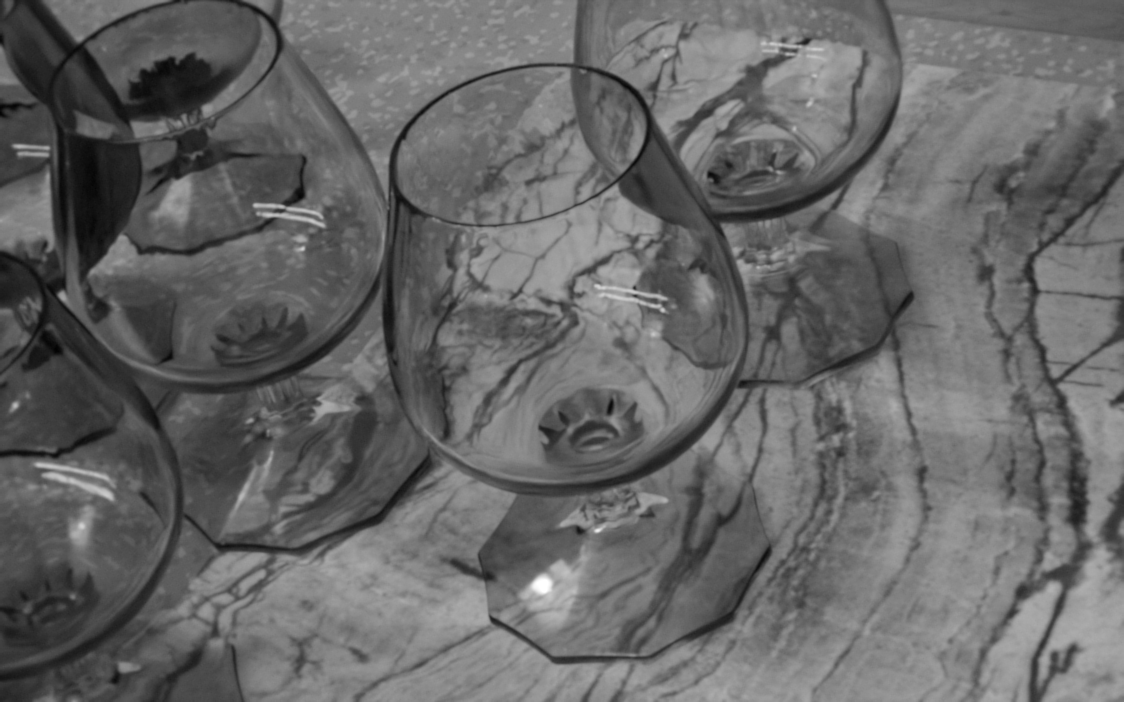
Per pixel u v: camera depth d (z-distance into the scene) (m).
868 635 0.635
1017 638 0.625
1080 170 0.756
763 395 0.709
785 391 0.708
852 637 0.635
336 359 0.760
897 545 0.656
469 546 0.686
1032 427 0.679
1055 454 0.670
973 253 0.737
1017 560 0.644
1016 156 0.767
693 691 0.632
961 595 0.639
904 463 0.678
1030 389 0.690
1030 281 0.723
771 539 0.666
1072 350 0.698
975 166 0.767
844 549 0.659
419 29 0.887
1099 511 0.651
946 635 0.630
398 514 0.701
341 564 0.690
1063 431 0.675
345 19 0.901
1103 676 0.610
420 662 0.657
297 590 0.686
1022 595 0.635
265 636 0.675
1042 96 0.787
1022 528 0.652
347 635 0.669
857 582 0.649
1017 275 0.726
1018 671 0.617
